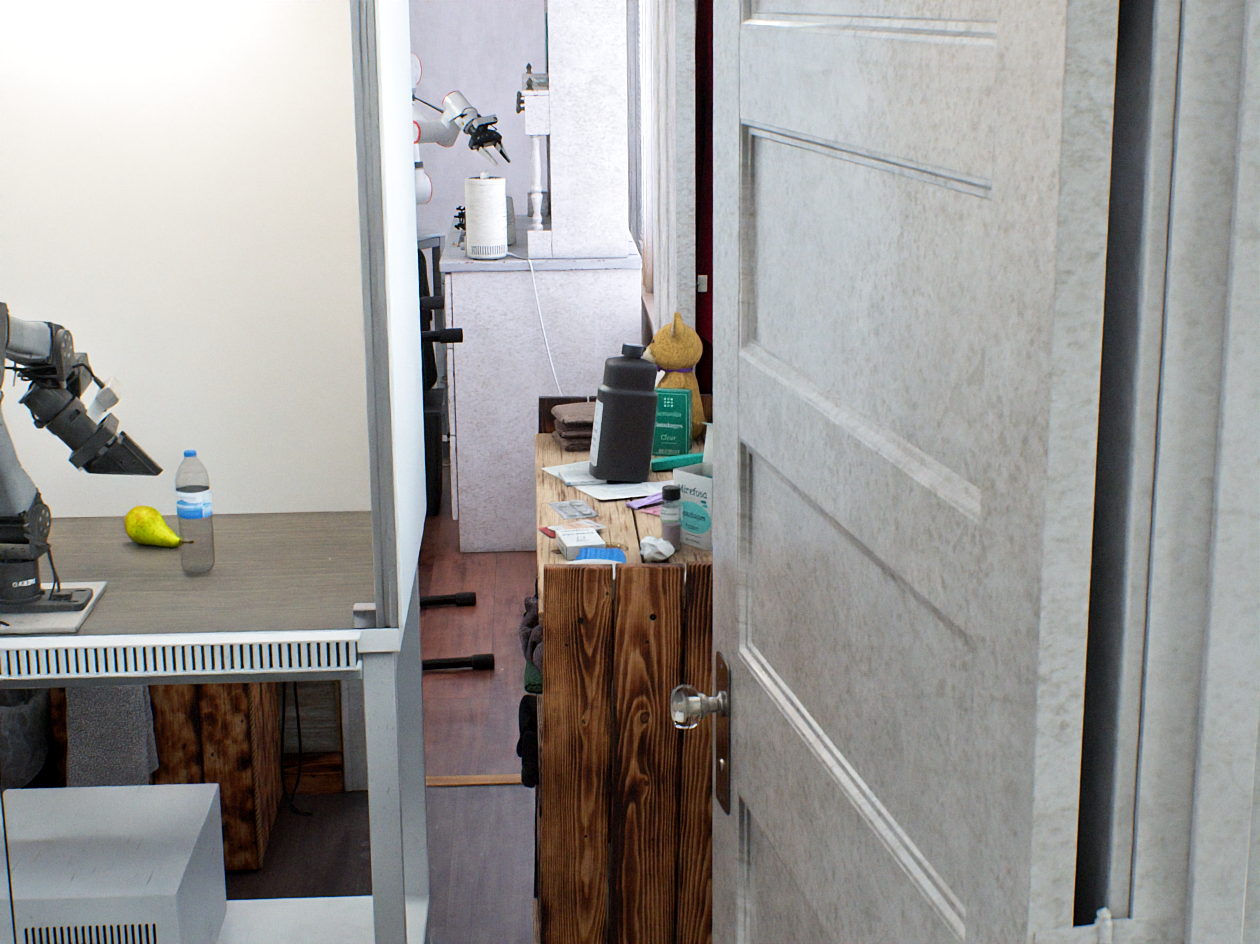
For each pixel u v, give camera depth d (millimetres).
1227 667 1295
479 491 6000
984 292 1371
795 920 1969
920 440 1519
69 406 2718
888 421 1593
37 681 2566
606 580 2325
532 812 4134
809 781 1845
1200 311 1247
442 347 7151
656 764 2385
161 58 2955
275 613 2629
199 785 3133
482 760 4415
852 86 1599
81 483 3106
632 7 7239
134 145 2984
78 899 2752
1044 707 1291
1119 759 1325
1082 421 1248
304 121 2989
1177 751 1320
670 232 3578
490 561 5949
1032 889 1322
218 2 2940
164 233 3018
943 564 1450
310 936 3110
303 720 4214
